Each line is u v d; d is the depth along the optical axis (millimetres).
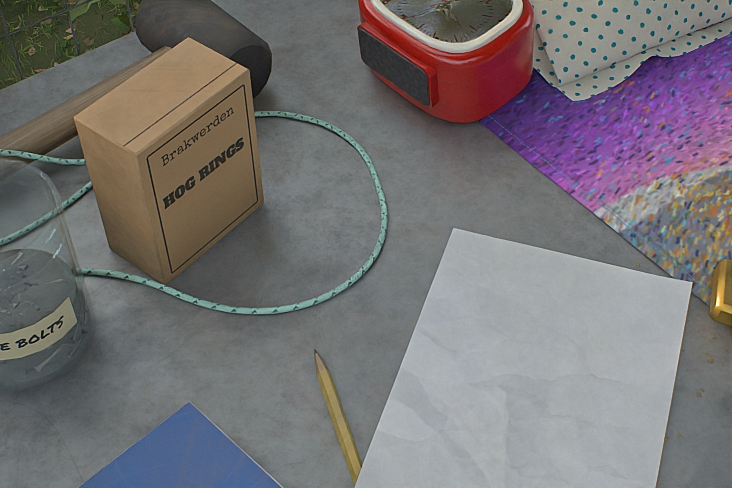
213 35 744
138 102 616
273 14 848
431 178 729
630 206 708
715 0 806
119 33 2223
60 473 586
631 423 601
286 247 690
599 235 693
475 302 658
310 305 657
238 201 689
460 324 647
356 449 589
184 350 638
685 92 780
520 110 770
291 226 702
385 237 694
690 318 649
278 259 683
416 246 689
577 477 580
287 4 857
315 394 617
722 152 740
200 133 624
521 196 717
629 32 779
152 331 648
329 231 698
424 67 725
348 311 656
